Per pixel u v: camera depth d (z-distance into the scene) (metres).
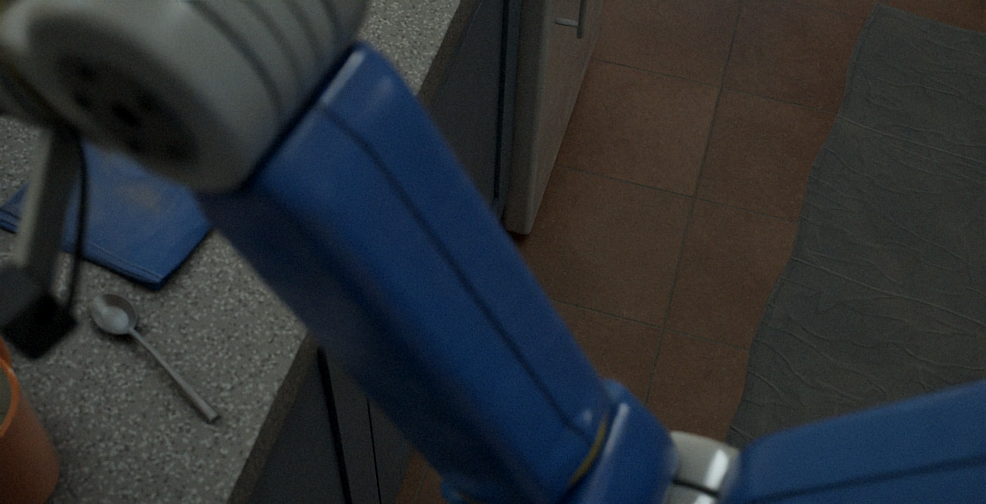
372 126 0.321
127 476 0.714
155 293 0.797
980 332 1.894
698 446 0.478
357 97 0.320
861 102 2.207
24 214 0.329
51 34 0.276
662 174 2.084
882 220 2.032
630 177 2.077
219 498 0.707
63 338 0.316
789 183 2.080
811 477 0.392
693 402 1.800
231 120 0.277
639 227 2.008
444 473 0.432
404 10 0.981
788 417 1.786
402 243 0.334
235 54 0.275
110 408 0.742
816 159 2.115
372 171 0.321
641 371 1.831
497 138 1.643
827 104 2.204
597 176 2.076
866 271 1.963
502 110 1.594
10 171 0.860
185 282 0.804
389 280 0.333
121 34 0.263
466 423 0.378
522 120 1.708
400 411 0.399
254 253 0.343
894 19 2.355
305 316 0.367
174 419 0.739
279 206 0.307
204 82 0.269
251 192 0.308
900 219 2.035
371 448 1.285
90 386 0.751
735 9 2.361
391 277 0.333
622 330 1.877
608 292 1.922
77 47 0.275
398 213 0.332
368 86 0.322
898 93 2.226
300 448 1.021
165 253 0.807
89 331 0.777
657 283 1.936
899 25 2.344
